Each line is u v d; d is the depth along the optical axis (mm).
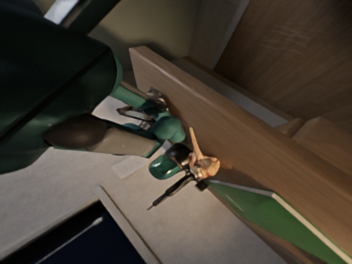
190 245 349
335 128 151
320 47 474
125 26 541
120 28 537
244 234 380
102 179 409
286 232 187
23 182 375
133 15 524
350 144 139
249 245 367
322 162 107
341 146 135
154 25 608
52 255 390
